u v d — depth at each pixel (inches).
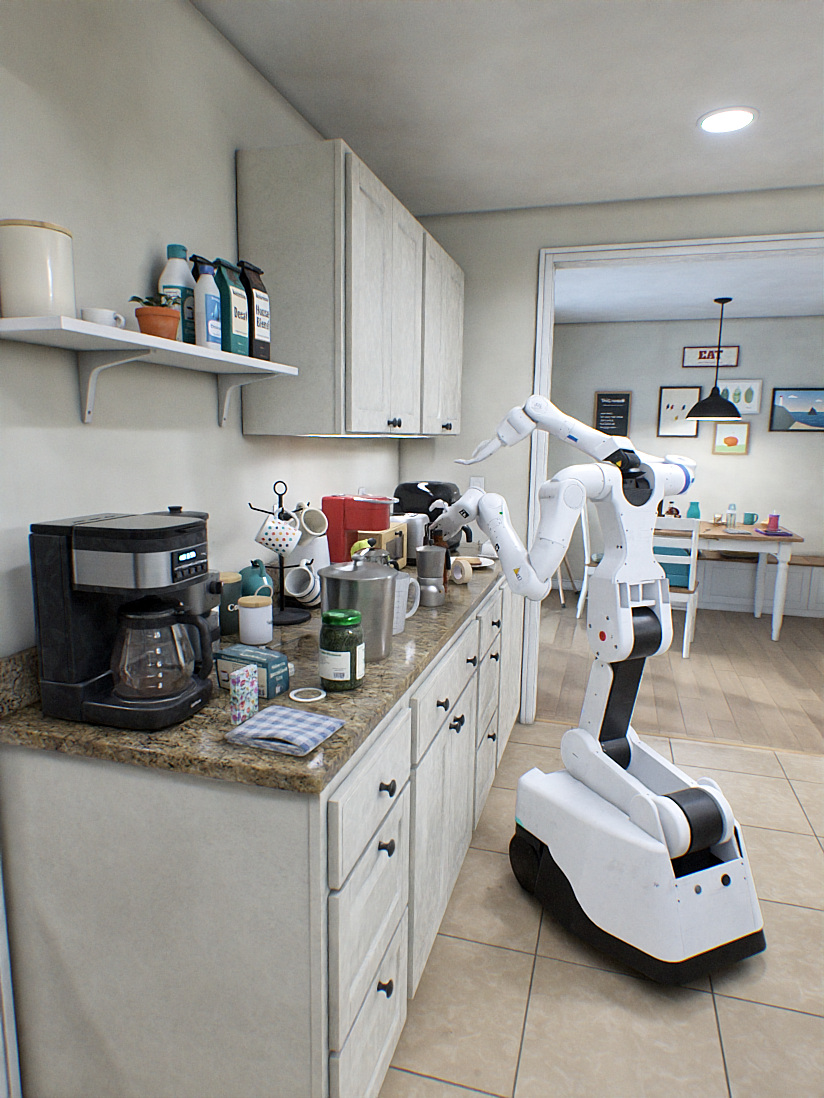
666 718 143.37
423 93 83.61
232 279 65.05
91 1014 50.92
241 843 44.80
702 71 77.75
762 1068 63.74
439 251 108.61
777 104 85.14
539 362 128.08
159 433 65.99
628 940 72.78
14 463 50.31
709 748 129.70
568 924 77.68
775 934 81.06
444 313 113.88
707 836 73.38
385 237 84.54
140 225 61.69
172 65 64.59
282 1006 45.87
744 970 75.49
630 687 83.80
